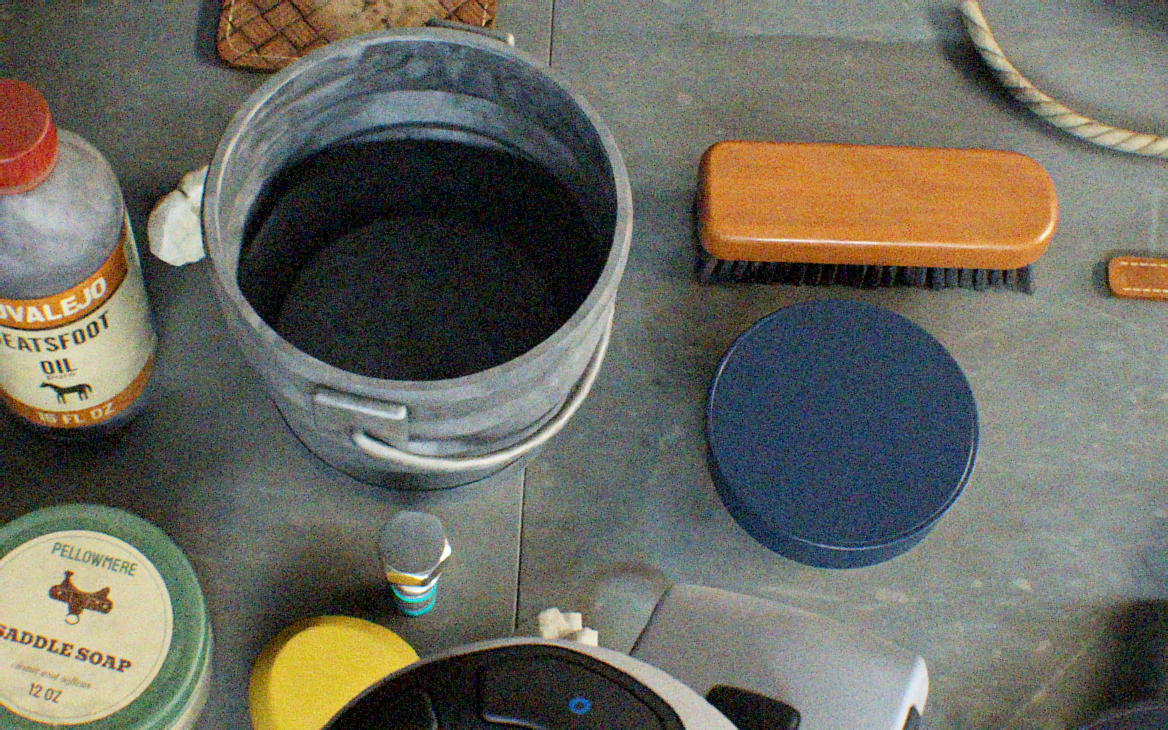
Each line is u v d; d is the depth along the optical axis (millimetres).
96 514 857
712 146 946
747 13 1030
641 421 932
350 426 795
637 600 896
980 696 883
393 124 896
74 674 827
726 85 1011
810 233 928
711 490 919
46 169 776
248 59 1000
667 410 935
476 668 368
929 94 1014
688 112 1003
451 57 860
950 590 904
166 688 826
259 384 932
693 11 1029
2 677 825
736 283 964
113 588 843
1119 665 892
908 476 894
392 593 892
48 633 834
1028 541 915
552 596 895
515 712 360
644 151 993
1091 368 953
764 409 905
